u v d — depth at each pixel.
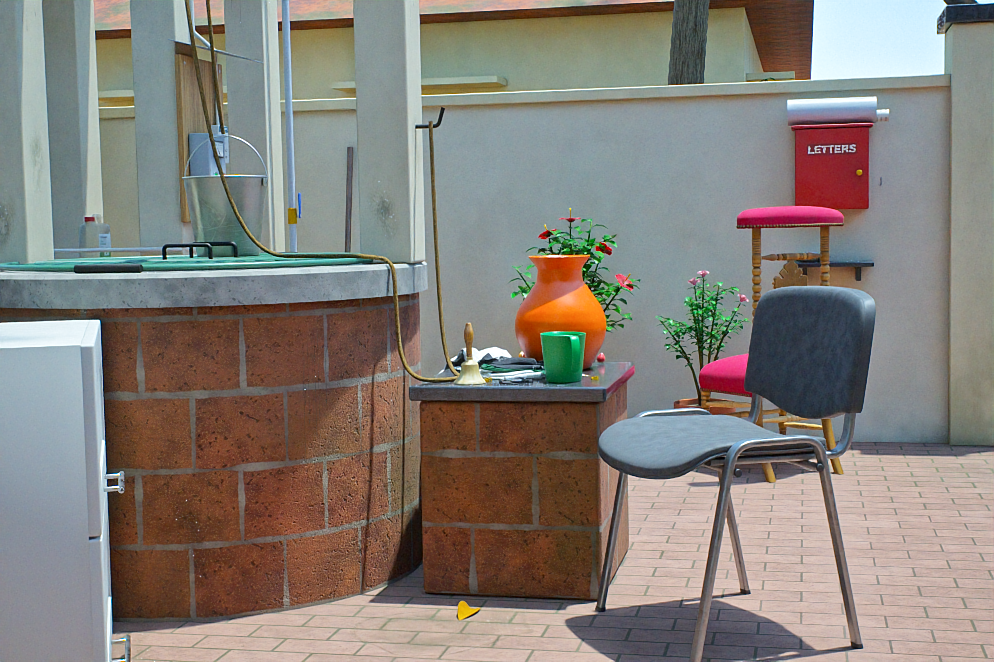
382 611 3.587
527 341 3.947
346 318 3.677
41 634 2.754
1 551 2.724
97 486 2.760
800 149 5.900
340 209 6.496
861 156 5.851
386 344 3.812
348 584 3.719
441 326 3.906
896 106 5.941
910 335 6.004
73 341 2.820
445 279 6.417
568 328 3.895
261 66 6.101
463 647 3.273
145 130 5.295
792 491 5.027
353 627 3.452
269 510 3.573
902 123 5.941
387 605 3.642
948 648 3.201
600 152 6.220
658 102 6.149
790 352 3.480
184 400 3.494
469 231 6.375
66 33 6.281
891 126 5.952
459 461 3.683
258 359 3.536
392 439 3.850
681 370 6.223
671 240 6.186
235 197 4.165
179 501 3.511
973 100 5.804
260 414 3.547
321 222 6.521
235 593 3.555
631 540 4.316
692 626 3.404
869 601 3.595
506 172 6.317
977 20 5.749
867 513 4.640
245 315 3.515
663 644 3.266
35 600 2.747
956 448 5.869
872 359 6.046
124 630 3.470
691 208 6.156
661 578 3.858
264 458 3.559
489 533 3.681
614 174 6.215
